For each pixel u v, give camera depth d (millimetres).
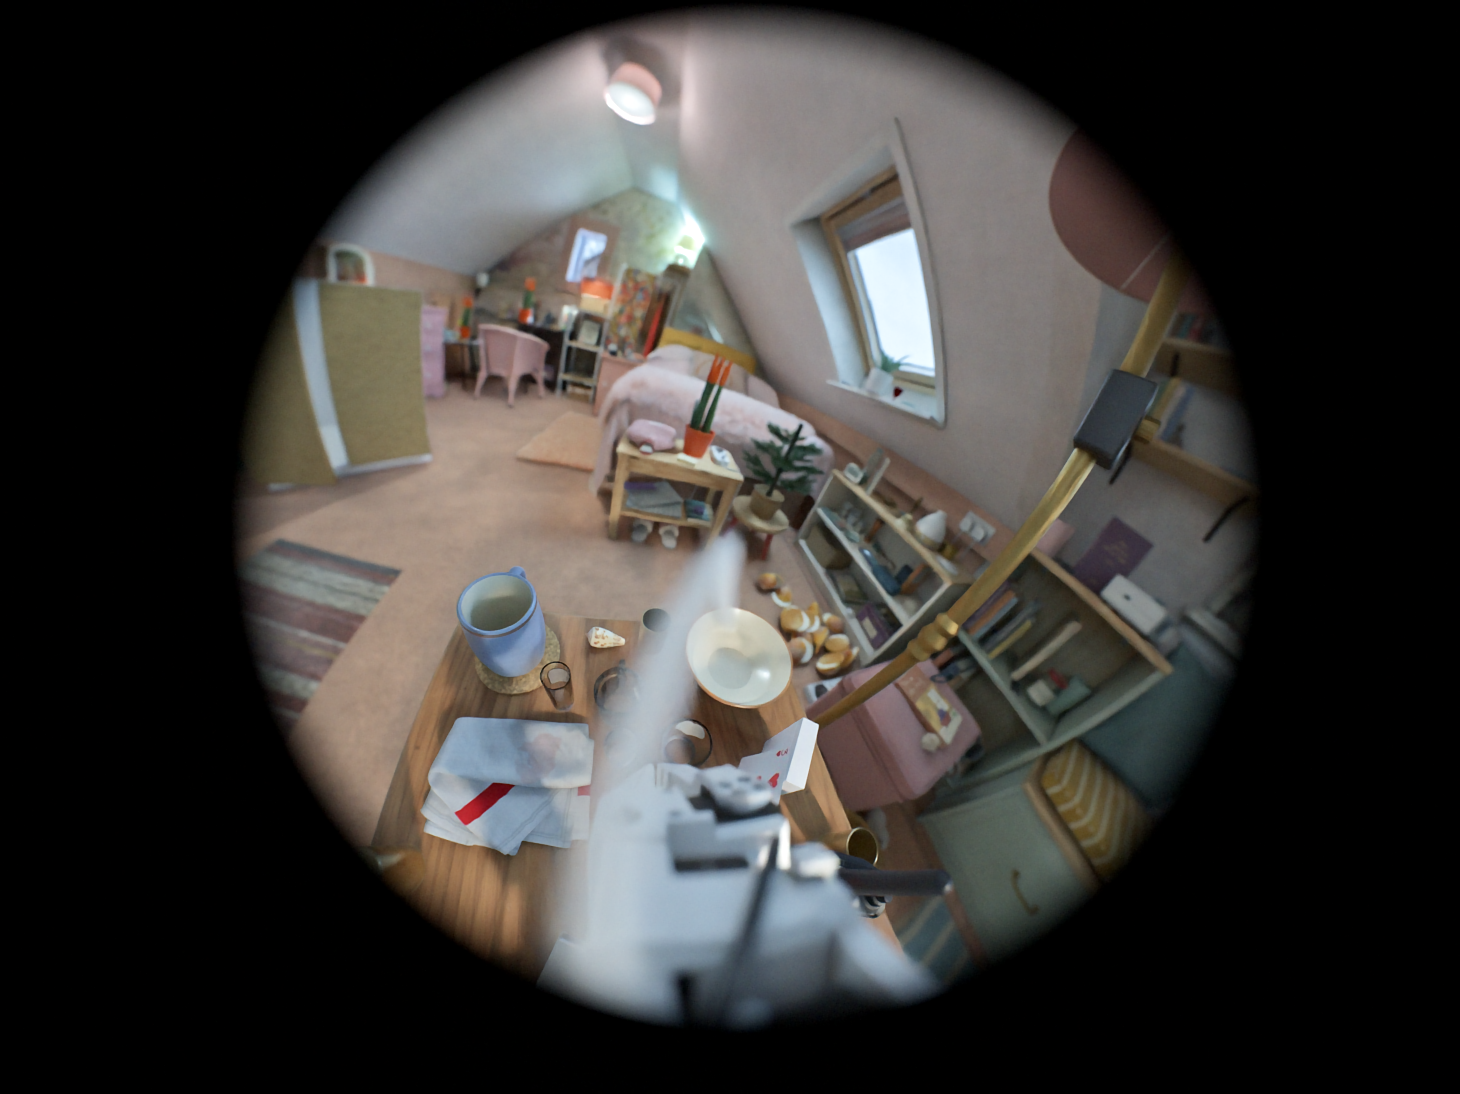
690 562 1259
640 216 1998
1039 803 298
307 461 414
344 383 482
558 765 166
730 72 441
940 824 470
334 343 391
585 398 2736
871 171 543
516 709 194
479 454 1238
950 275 547
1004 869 278
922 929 259
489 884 74
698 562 1281
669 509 1278
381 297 457
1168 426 319
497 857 92
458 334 1672
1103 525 554
